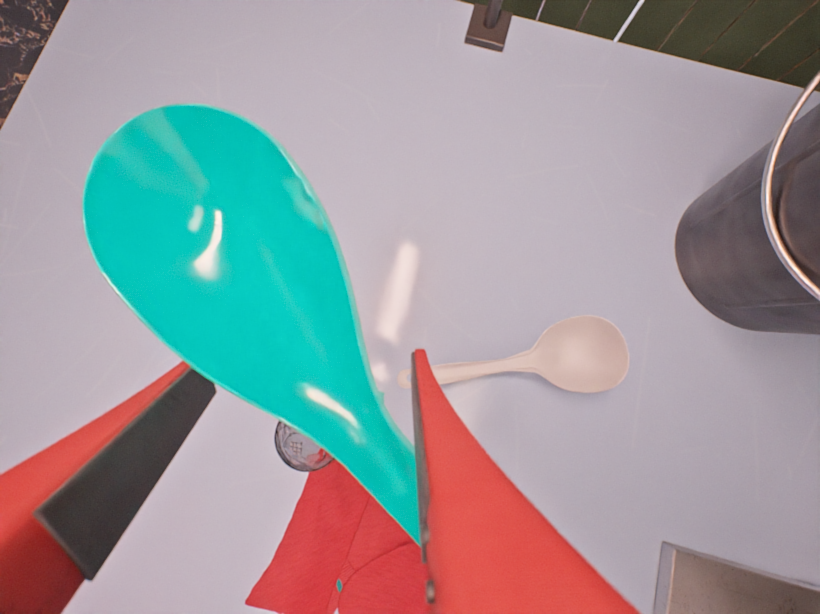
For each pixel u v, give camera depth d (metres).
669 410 0.415
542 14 0.998
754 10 0.865
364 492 0.385
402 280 0.432
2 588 0.051
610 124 0.477
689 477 0.403
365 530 0.381
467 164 0.461
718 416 0.415
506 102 0.478
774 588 0.369
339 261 0.090
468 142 0.466
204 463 0.390
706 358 0.427
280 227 0.104
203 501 0.383
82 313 0.413
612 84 0.488
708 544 0.391
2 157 0.443
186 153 0.098
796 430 0.415
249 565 0.374
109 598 0.365
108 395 0.399
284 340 0.102
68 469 0.062
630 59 0.496
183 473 0.387
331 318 0.096
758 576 0.371
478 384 0.413
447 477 0.059
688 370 0.424
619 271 0.442
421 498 0.063
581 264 0.442
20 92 0.458
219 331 0.099
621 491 0.398
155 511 0.380
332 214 0.444
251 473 0.389
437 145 0.464
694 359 0.426
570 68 0.490
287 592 0.359
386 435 0.093
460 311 0.427
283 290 0.107
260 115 0.464
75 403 0.396
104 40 0.475
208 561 0.374
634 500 0.397
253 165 0.099
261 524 0.381
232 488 0.386
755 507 0.399
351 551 0.377
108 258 0.094
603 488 0.398
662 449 0.407
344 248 0.436
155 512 0.380
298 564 0.369
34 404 0.395
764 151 0.346
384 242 0.439
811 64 0.946
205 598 0.368
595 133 0.474
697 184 0.466
